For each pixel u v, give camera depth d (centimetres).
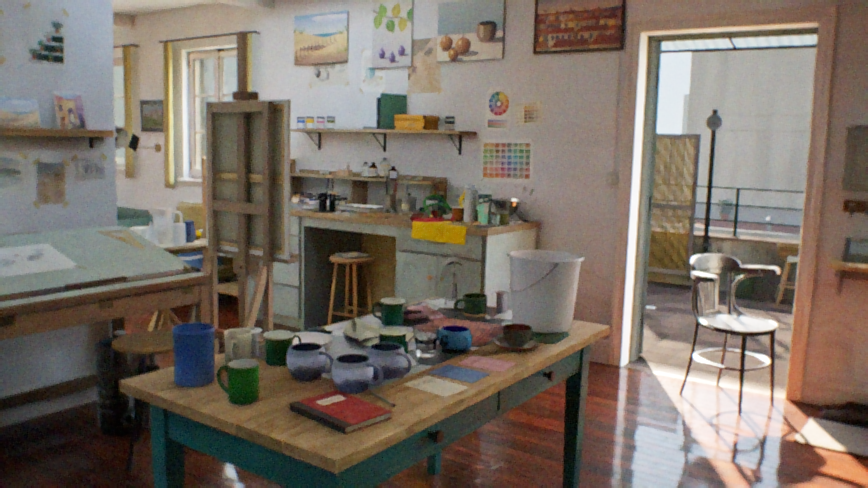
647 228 486.4
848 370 402.3
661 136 761.7
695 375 463.0
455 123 535.9
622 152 463.0
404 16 550.2
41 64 351.4
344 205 555.6
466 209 482.7
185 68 712.8
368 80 578.5
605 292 481.6
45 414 368.1
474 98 524.7
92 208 381.1
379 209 540.9
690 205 752.3
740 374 393.6
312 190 625.0
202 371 194.9
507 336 238.3
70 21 361.1
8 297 278.4
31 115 347.4
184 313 592.8
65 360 376.7
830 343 406.5
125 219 780.4
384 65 565.5
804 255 408.8
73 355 380.1
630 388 435.3
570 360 261.5
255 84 653.1
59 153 363.6
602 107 470.6
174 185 734.8
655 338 552.5
